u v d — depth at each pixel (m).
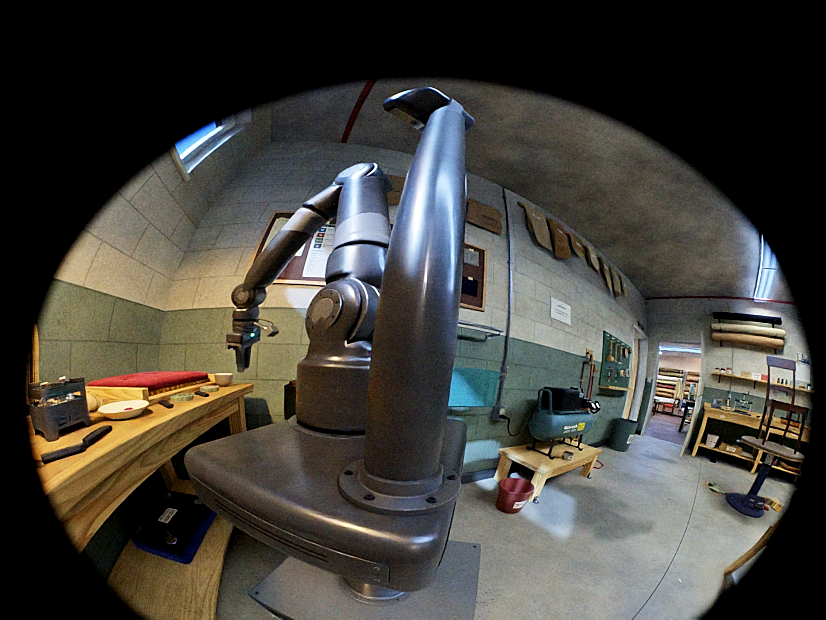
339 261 0.248
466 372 1.099
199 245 0.582
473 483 1.500
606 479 1.441
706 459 1.424
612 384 2.142
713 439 1.408
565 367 1.697
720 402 1.490
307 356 0.274
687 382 4.943
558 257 1.478
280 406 0.978
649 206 0.621
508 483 1.247
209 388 0.522
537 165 0.712
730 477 0.801
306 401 0.263
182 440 0.327
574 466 1.365
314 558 0.111
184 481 0.668
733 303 0.964
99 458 0.076
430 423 0.134
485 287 1.242
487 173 0.965
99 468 0.071
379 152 0.712
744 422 0.908
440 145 0.084
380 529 0.107
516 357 1.452
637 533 0.687
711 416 1.446
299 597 0.278
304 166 0.602
